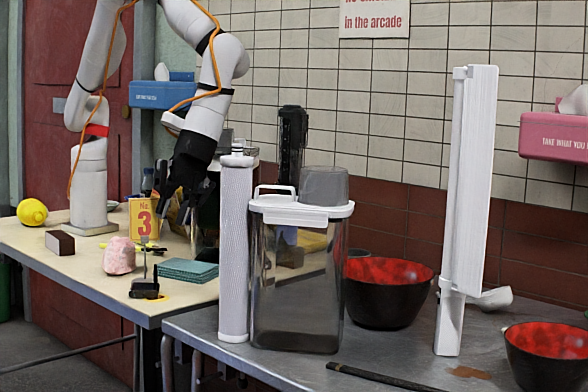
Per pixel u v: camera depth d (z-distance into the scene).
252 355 0.974
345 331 1.083
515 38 1.275
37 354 2.584
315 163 1.677
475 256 0.912
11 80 2.940
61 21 2.470
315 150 1.673
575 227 1.223
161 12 2.077
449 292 0.968
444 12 1.381
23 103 2.772
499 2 1.290
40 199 2.717
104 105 1.641
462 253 0.933
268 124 1.782
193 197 1.264
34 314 2.898
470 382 0.898
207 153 1.243
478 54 1.336
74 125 1.612
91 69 1.506
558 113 1.157
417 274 1.163
